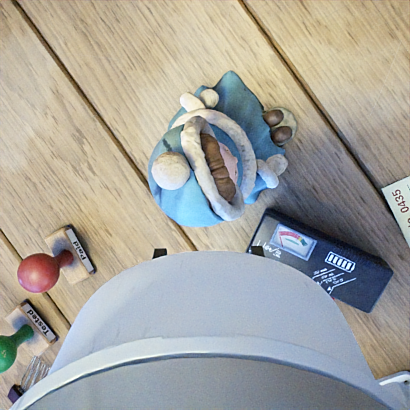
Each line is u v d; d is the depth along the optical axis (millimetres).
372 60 308
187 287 88
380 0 301
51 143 372
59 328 403
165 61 339
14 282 404
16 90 370
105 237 377
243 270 95
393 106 310
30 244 394
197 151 205
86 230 379
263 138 307
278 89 325
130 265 376
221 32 326
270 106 328
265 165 278
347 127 319
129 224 370
